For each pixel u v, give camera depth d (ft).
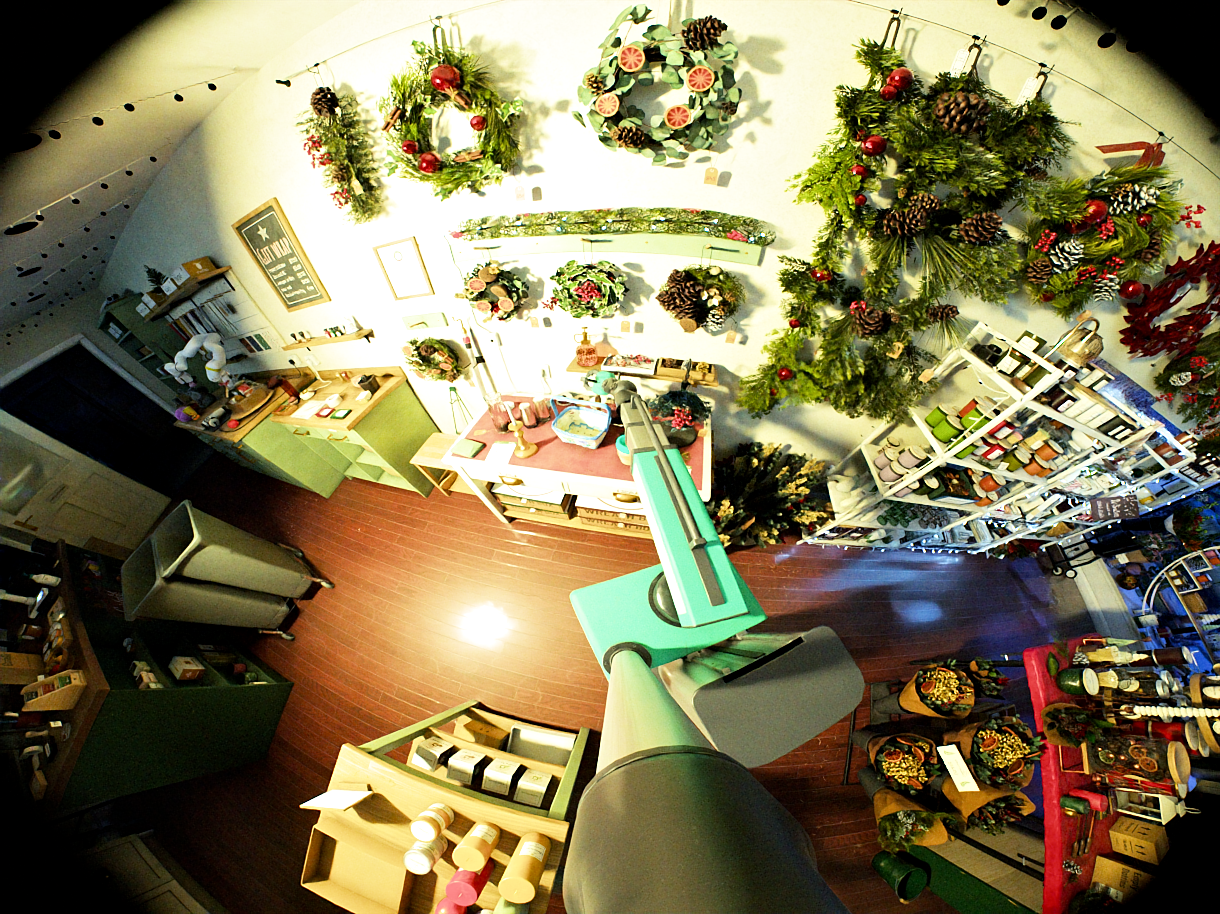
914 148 0.651
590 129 1.212
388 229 2.021
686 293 2.326
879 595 4.301
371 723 2.579
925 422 2.594
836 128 0.829
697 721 0.950
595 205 1.882
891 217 1.181
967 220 0.945
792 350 2.698
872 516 3.822
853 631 3.891
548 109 1.044
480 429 3.789
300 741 2.011
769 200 1.585
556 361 3.791
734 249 2.063
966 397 2.688
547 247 2.286
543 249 2.309
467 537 5.147
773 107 0.857
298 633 3.338
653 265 2.413
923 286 1.660
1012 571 4.181
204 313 2.612
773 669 0.969
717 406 4.070
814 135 0.976
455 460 3.409
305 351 3.877
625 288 2.558
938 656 3.263
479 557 4.892
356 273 2.516
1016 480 3.407
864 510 3.742
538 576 4.725
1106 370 1.329
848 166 0.984
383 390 3.979
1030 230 0.807
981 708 2.193
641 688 0.530
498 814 0.931
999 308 1.593
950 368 2.448
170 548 1.819
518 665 3.651
